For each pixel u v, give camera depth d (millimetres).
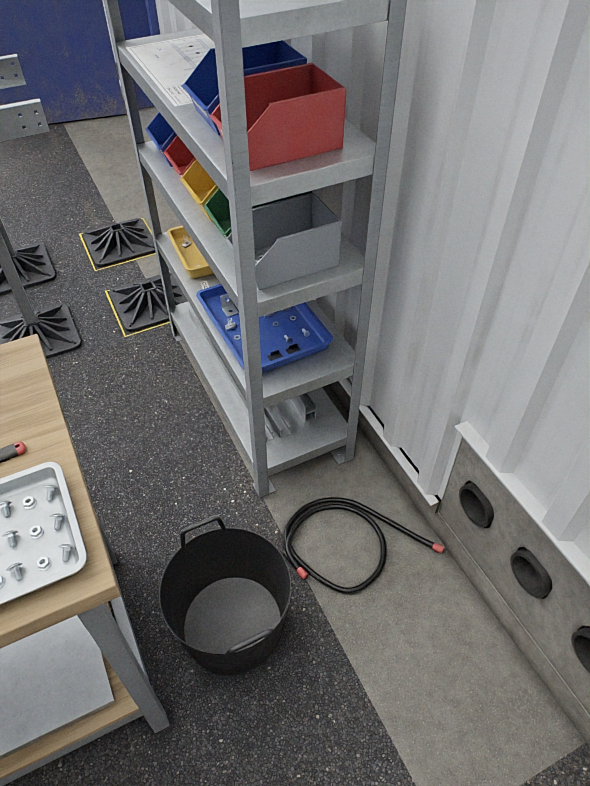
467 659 1703
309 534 1961
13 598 887
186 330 2398
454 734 1580
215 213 1657
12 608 906
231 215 1287
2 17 3413
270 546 1678
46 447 1102
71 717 1394
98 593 923
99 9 3514
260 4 1055
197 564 1752
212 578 1834
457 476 1734
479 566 1794
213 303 1974
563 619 1496
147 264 2913
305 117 1247
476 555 1788
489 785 1506
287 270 1484
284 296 1481
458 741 1570
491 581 1759
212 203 1633
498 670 1684
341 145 1331
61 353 2510
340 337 1871
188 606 1794
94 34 3594
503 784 1508
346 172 1315
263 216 1528
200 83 1431
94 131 3821
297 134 1265
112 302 2729
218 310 1951
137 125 1948
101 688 1434
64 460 1083
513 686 1656
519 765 1534
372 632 1754
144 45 1742
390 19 1123
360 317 1654
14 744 1359
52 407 1165
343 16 1085
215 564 1797
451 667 1689
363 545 1934
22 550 964
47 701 1417
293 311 1946
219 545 1744
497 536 1646
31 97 3737
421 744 1566
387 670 1685
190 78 1414
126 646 1201
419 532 1964
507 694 1643
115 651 1166
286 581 1646
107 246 2920
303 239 1441
